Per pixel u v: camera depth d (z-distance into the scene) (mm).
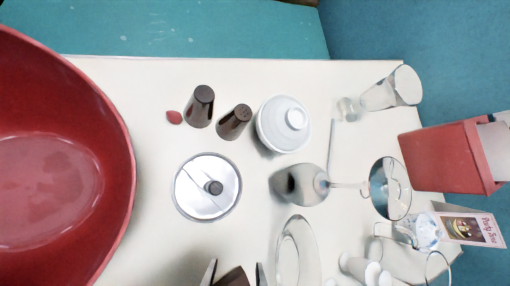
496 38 501
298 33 841
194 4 658
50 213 251
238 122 288
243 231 355
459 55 565
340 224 452
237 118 281
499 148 464
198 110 283
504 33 488
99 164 275
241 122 286
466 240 530
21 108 233
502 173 469
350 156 499
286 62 457
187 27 635
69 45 500
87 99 203
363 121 542
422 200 600
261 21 766
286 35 810
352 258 415
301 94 462
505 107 511
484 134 479
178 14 629
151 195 303
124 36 554
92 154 274
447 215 538
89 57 296
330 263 424
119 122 173
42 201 250
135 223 289
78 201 263
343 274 434
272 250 373
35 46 160
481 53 529
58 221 253
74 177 265
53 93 216
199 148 344
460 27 553
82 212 263
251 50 726
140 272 283
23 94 219
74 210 261
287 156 419
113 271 272
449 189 507
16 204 241
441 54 597
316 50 872
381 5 714
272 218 383
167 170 318
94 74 296
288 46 806
